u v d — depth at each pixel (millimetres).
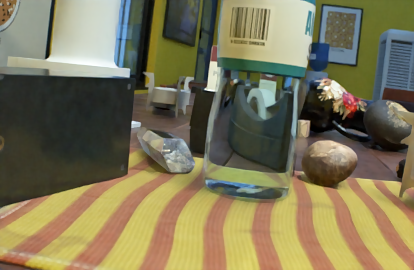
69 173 277
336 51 6527
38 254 180
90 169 296
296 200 324
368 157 579
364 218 293
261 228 254
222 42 310
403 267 211
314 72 6295
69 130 273
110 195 282
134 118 708
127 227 230
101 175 307
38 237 199
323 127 767
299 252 222
